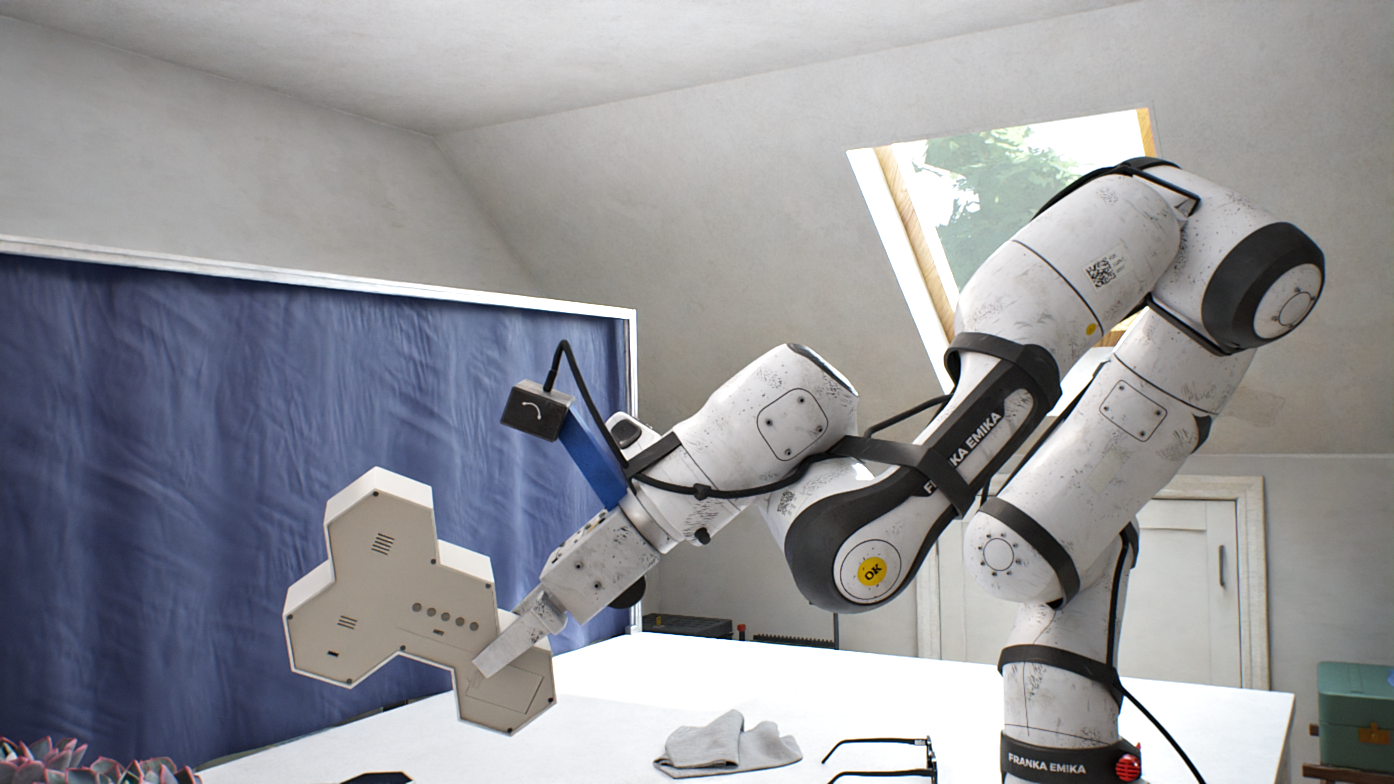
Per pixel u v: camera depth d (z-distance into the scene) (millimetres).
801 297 3183
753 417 881
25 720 1394
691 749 1577
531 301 2221
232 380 1671
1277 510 3071
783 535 890
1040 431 3310
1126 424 1046
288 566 1742
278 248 2682
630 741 1685
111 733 1495
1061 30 2308
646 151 2934
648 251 3236
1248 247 896
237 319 1679
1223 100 2315
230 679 1664
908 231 3059
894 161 2888
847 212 2879
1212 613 3152
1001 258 919
